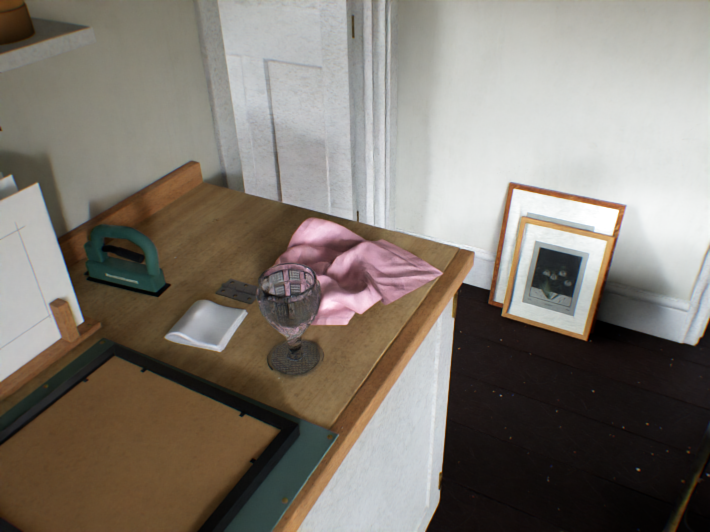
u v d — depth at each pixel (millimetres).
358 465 1021
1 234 854
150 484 757
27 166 1085
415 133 2388
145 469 775
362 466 1041
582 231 2202
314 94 2366
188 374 933
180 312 1061
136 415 847
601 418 2010
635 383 2131
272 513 740
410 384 1169
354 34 2198
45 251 925
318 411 873
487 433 1970
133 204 1284
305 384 916
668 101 1916
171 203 1376
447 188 2446
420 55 2218
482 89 2173
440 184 2452
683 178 2010
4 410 891
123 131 1249
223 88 1452
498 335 2347
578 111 2057
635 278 2265
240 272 1154
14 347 925
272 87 2443
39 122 1084
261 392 905
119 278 1111
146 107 1286
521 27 2007
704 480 1816
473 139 2286
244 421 833
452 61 2173
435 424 1396
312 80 2338
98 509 731
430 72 2232
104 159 1225
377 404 907
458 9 2073
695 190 2012
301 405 883
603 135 2059
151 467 777
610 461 1875
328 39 2208
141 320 1047
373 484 1122
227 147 1519
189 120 1406
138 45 1228
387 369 937
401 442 1216
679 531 1689
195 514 722
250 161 2703
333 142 2428
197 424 831
